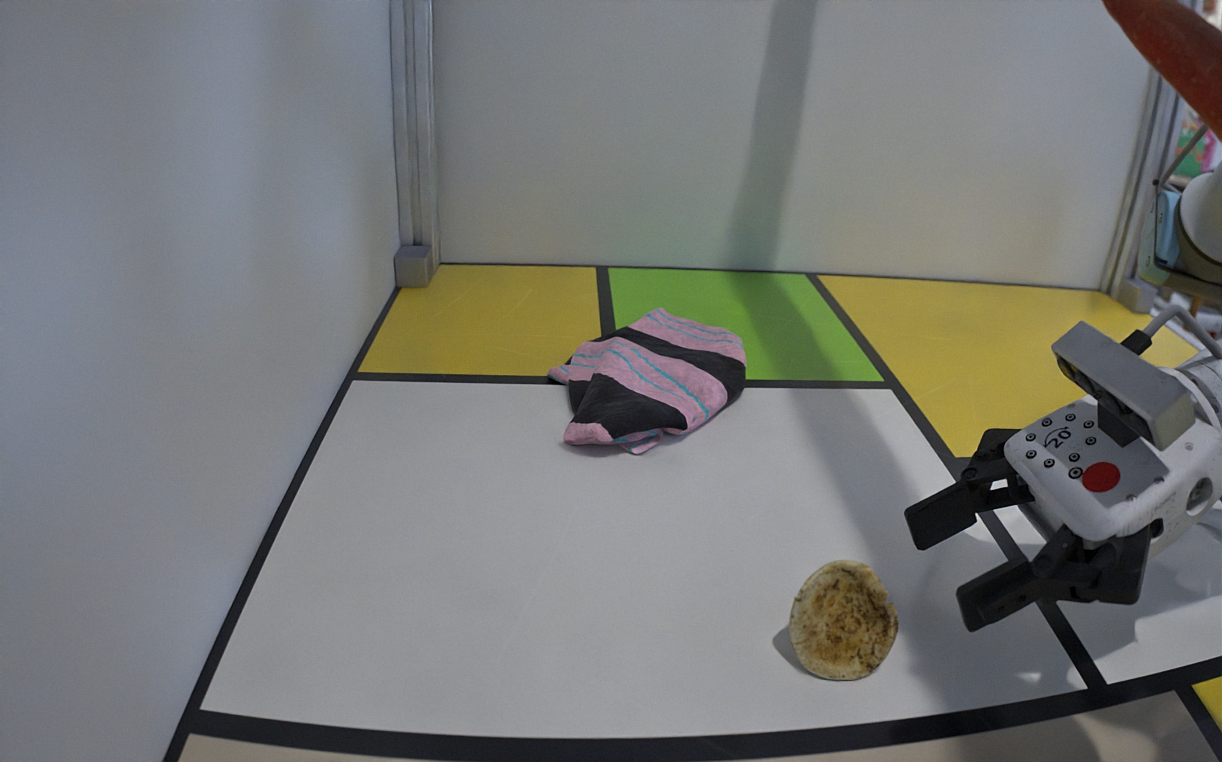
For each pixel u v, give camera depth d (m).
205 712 0.313
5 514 0.199
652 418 0.527
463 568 0.422
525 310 0.754
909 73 0.772
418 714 0.328
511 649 0.369
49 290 0.225
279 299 0.460
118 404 0.274
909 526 0.387
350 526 0.448
